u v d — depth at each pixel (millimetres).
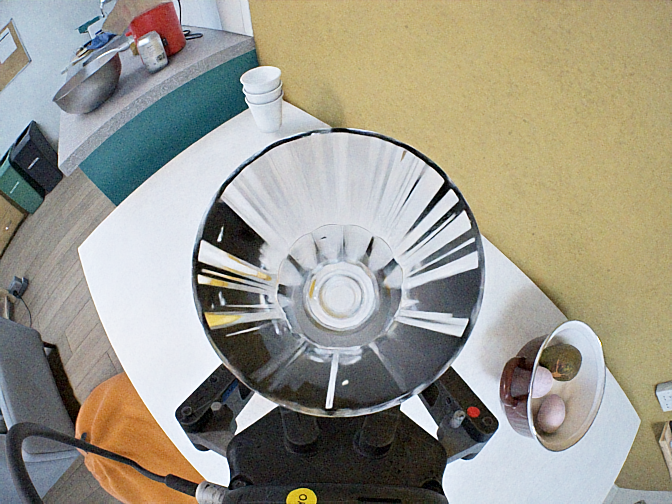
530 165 319
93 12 932
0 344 417
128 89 461
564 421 270
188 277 429
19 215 1223
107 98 450
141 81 472
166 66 497
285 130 595
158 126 533
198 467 281
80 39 1035
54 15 581
